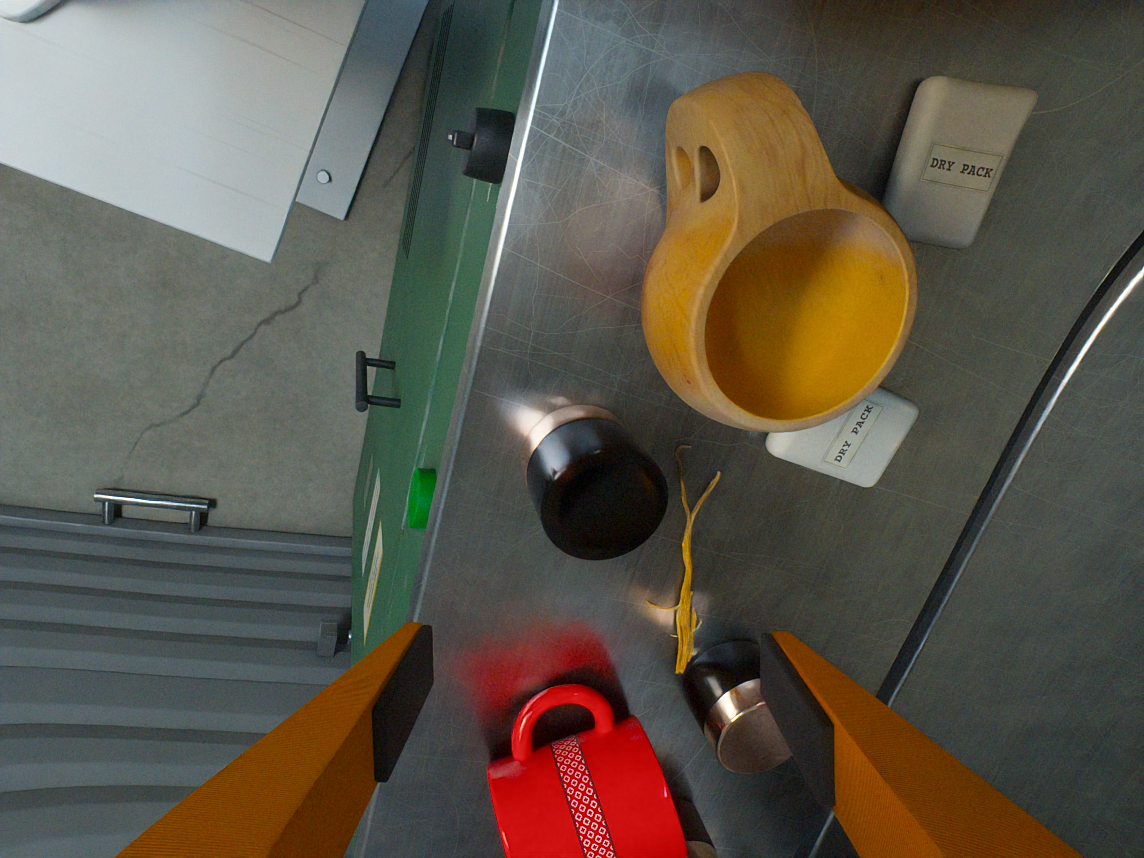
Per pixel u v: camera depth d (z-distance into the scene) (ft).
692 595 1.332
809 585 1.373
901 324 0.894
